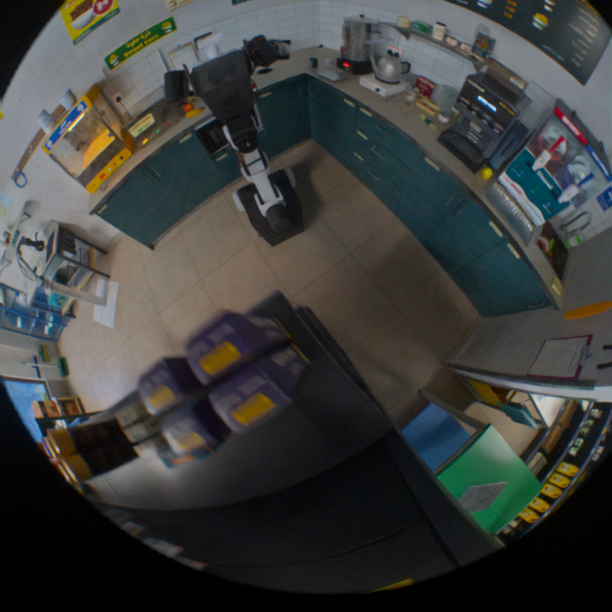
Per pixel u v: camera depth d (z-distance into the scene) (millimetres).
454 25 713
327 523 101
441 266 1687
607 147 349
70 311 1343
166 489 155
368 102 1199
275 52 694
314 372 315
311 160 2146
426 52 1030
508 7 343
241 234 1826
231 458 235
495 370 812
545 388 431
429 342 1460
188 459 143
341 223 1860
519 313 1028
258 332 202
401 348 1454
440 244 1470
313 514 125
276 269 1705
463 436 928
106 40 440
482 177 955
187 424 120
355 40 1069
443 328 1497
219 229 1848
